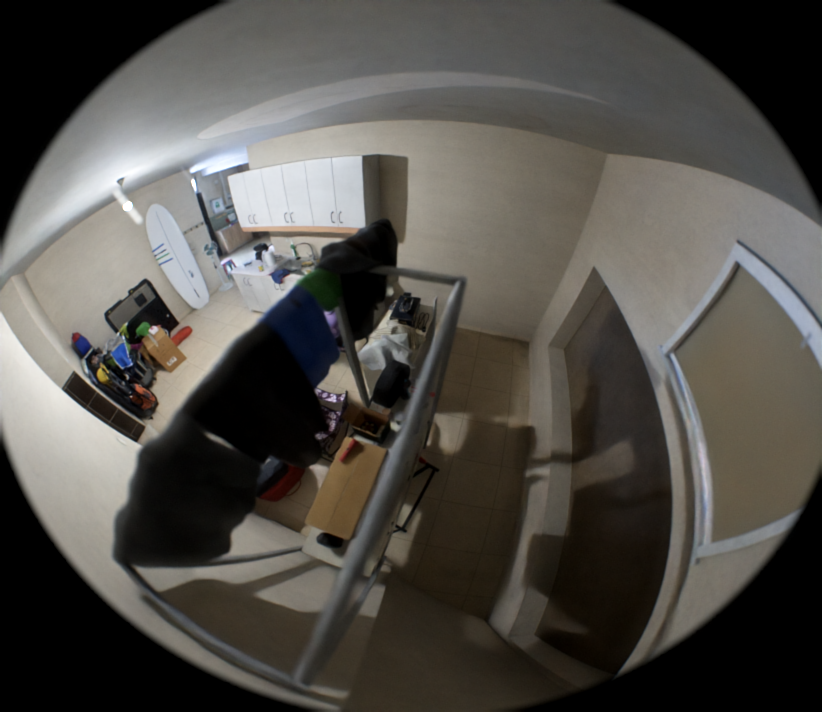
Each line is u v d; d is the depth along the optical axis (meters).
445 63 0.348
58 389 0.436
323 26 0.114
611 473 1.119
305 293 0.723
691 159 0.413
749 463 0.218
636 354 1.279
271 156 2.120
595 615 0.394
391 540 1.611
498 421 2.518
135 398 1.880
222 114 0.506
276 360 0.643
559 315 2.440
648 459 0.868
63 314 1.100
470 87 0.563
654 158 0.760
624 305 1.260
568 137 1.246
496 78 0.420
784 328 0.190
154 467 0.281
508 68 0.322
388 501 0.333
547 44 0.144
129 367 2.003
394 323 2.112
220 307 3.788
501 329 3.390
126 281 2.192
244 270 3.037
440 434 2.403
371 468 1.235
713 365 0.522
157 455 0.298
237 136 1.164
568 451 1.720
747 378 0.341
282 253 3.398
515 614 0.770
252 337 0.565
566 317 2.258
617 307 1.617
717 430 0.418
